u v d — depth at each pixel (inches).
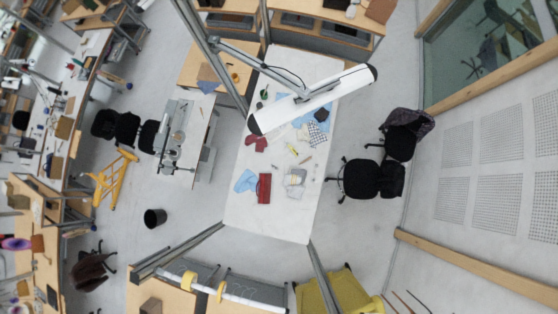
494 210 48.65
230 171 109.52
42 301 69.80
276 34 91.33
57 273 73.92
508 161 46.20
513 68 42.26
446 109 83.26
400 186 67.99
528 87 38.88
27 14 101.30
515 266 35.18
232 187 79.02
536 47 32.28
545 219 29.82
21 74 119.29
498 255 42.33
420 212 91.68
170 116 70.96
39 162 80.32
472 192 60.63
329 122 81.25
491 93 55.72
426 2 105.96
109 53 94.43
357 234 106.41
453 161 74.91
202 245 105.72
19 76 118.98
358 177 85.22
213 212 107.47
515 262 35.61
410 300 77.10
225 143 110.91
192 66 83.92
